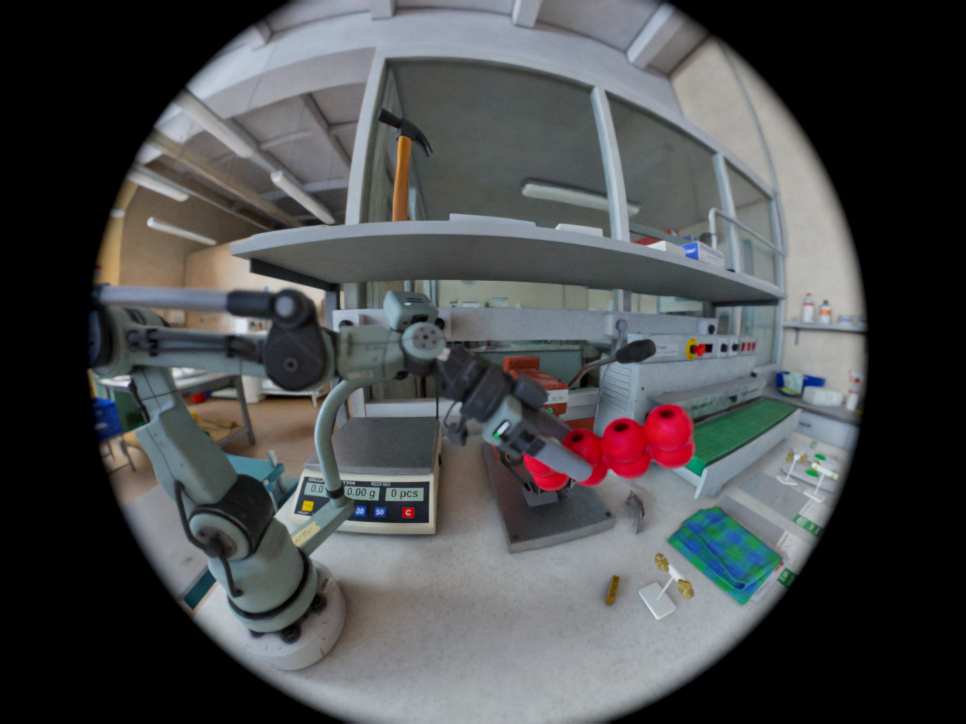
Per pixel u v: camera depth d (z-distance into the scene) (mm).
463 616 196
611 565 248
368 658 127
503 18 1104
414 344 173
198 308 82
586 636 153
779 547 143
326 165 3347
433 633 171
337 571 236
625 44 1173
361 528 311
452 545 315
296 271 417
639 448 152
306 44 908
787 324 914
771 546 149
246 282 2869
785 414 387
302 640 108
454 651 150
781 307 1007
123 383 743
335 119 2324
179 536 182
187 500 93
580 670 115
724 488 328
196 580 135
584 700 82
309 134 2381
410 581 243
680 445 135
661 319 714
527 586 237
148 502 198
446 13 1035
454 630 176
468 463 566
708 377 545
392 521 325
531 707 84
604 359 323
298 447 1807
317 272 449
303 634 115
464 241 331
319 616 142
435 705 88
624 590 202
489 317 631
